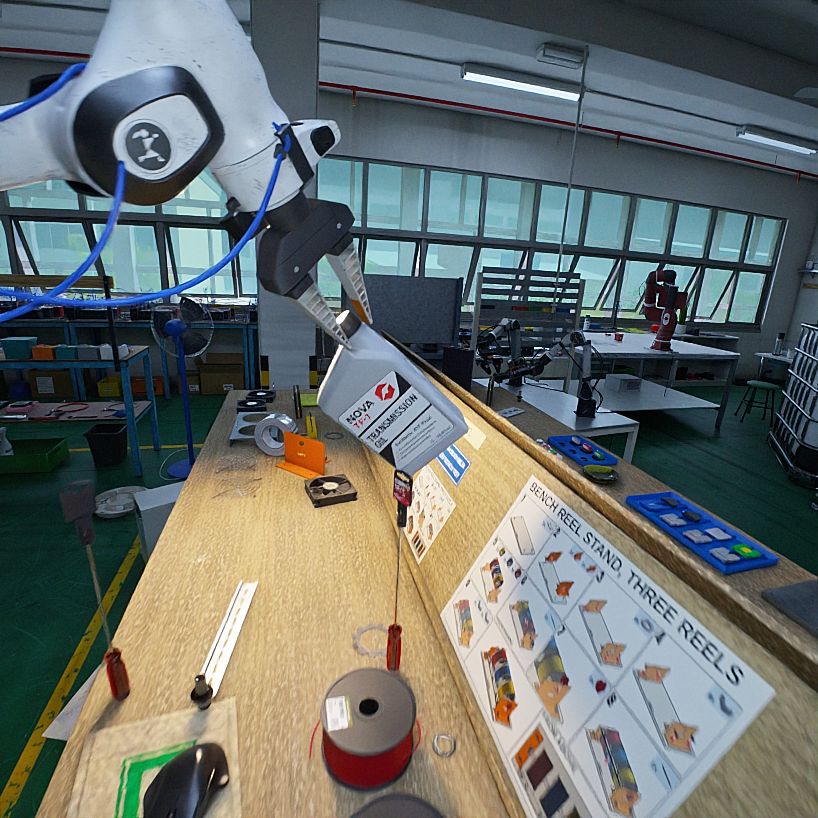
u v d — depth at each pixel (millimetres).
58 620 1706
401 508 612
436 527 915
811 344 3588
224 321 4467
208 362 4990
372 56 3731
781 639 394
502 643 628
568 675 518
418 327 2992
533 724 527
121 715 586
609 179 5659
